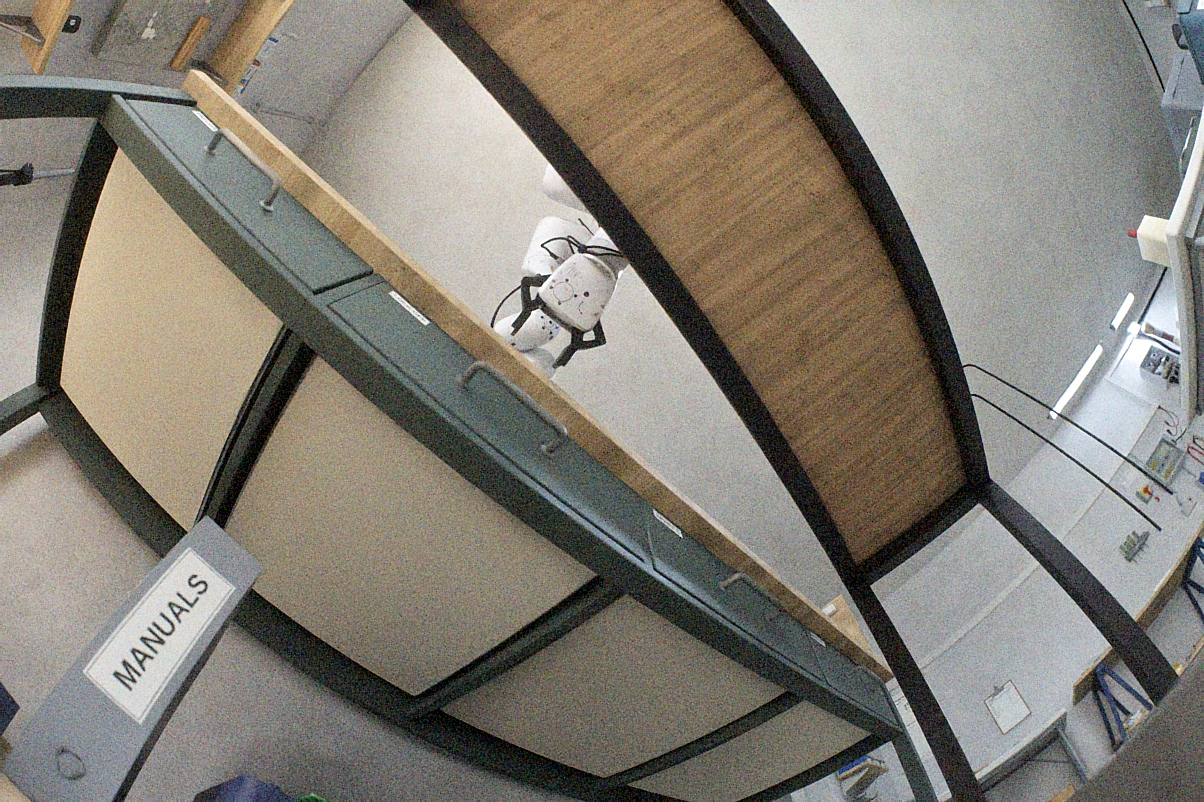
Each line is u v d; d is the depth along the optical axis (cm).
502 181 210.2
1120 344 218.1
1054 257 206.4
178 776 35.7
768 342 57.5
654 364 241.6
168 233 40.9
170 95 41.5
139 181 38.2
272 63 129.7
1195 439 123.0
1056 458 240.0
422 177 209.2
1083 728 108.6
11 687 20.9
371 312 48.4
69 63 49.9
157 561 59.0
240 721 51.4
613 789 84.0
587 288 71.6
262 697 57.9
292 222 48.1
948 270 216.6
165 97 40.3
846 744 77.6
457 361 55.9
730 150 49.2
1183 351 43.4
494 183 210.6
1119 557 152.3
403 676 66.0
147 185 38.5
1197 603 74.9
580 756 74.8
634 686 64.9
